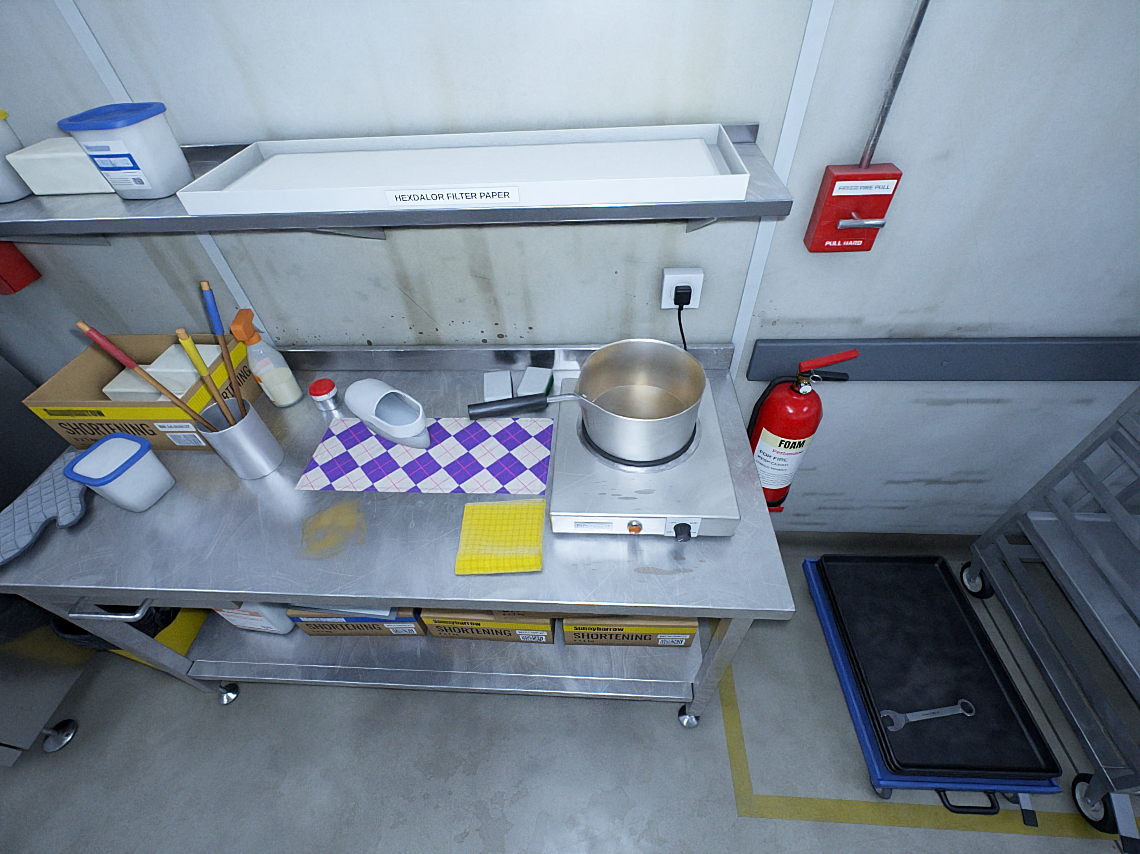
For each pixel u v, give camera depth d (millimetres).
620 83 839
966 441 1413
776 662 1591
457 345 1255
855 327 1160
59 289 1208
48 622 1454
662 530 893
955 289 1077
